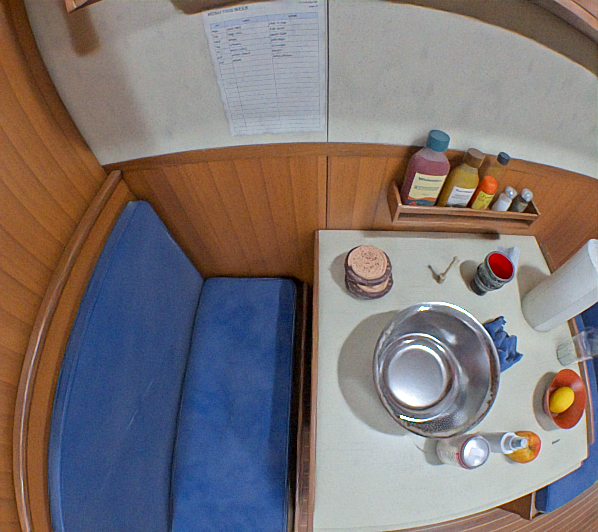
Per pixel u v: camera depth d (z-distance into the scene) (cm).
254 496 58.2
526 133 42.2
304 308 95.4
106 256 50.2
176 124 46.2
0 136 23.3
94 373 41.9
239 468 62.9
